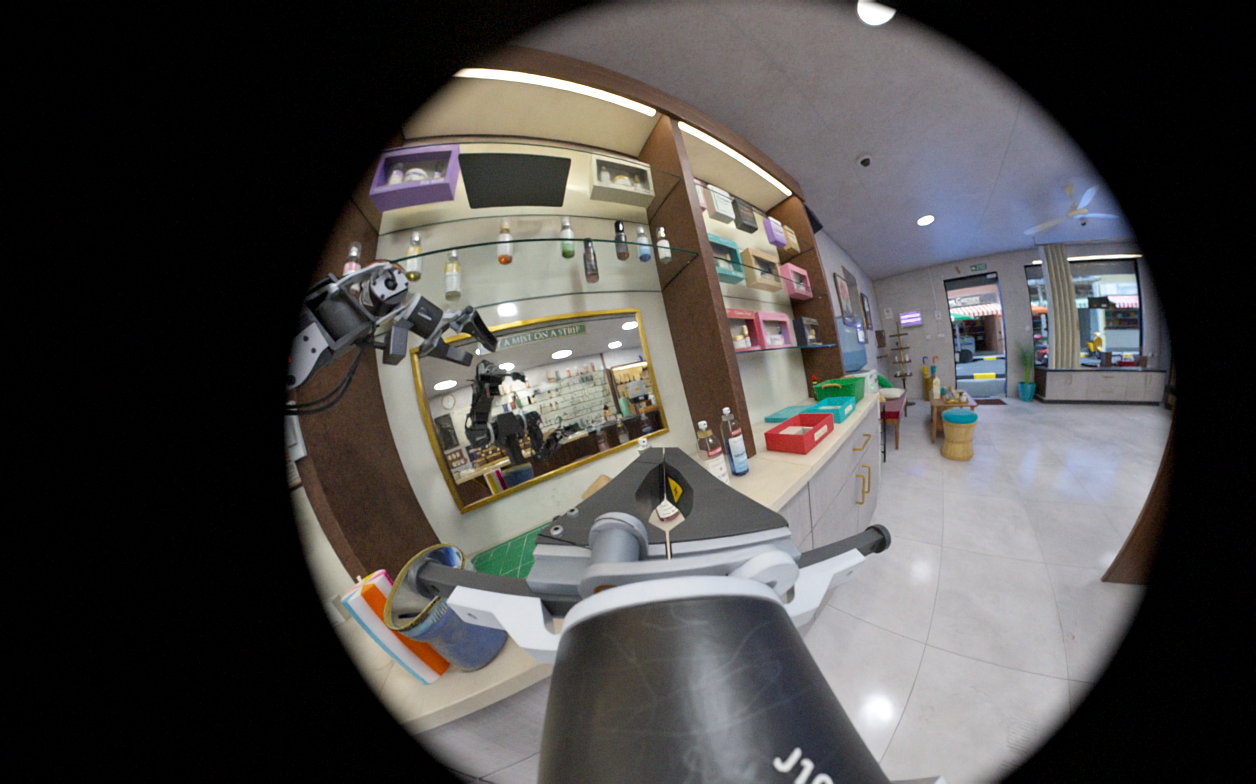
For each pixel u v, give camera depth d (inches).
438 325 6.24
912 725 8.98
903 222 59.04
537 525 17.27
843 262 85.24
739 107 19.30
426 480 9.83
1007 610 14.59
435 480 10.50
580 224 17.98
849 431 26.95
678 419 29.57
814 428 23.30
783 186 31.03
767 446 25.75
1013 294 67.75
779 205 39.34
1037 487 29.79
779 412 40.67
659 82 12.01
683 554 2.25
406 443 8.52
